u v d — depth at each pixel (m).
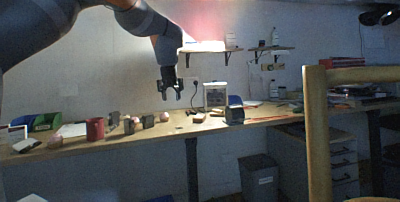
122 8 0.656
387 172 1.920
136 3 0.684
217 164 1.693
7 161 0.835
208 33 1.713
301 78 1.971
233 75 1.765
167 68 0.933
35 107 1.343
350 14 2.187
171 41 0.904
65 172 1.378
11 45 0.439
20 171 1.307
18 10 0.425
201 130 1.078
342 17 2.152
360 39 2.215
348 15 2.178
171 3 1.632
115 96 1.487
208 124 1.174
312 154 0.772
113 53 1.493
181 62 1.637
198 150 1.651
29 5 0.436
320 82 0.758
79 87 1.422
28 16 0.433
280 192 1.700
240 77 1.784
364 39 2.230
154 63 1.576
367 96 1.699
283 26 1.934
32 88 1.342
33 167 1.328
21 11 0.427
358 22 2.216
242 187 1.647
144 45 1.559
